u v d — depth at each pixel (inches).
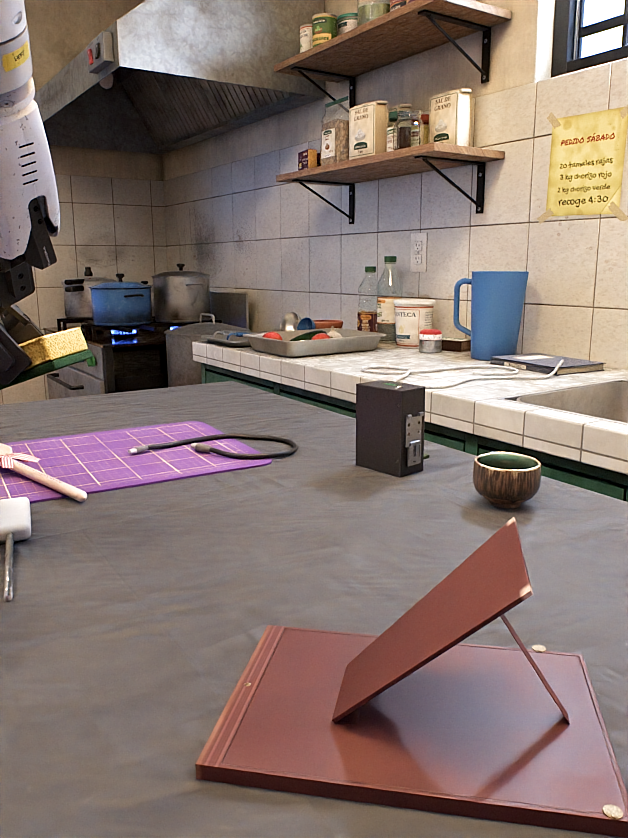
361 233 91.13
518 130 68.50
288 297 107.92
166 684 17.37
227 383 61.76
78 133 131.09
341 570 23.84
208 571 23.80
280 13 88.05
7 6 14.93
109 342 106.00
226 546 25.92
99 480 33.58
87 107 131.16
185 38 81.91
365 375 59.22
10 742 15.24
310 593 22.17
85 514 29.31
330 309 98.97
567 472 43.60
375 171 79.08
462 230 76.30
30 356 22.85
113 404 52.62
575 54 65.96
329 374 62.14
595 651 18.74
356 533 27.12
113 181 137.08
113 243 139.22
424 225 81.11
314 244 100.27
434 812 13.24
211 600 21.74
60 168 131.29
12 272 20.54
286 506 30.19
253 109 106.37
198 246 132.50
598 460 40.31
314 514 29.21
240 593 22.19
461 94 70.73
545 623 20.23
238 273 120.50
